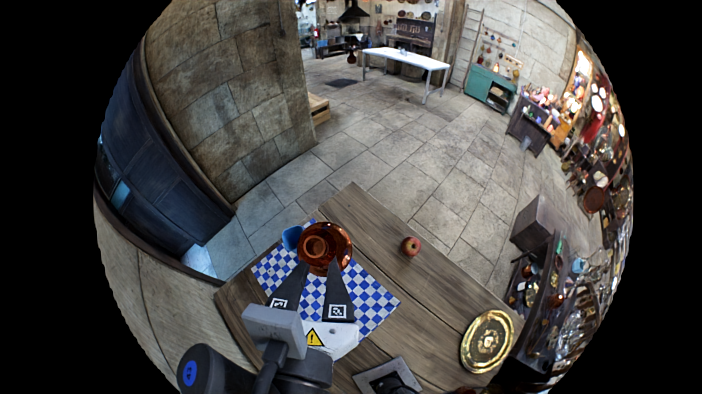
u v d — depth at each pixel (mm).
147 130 454
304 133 1850
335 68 4094
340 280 210
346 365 316
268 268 469
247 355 309
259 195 1664
